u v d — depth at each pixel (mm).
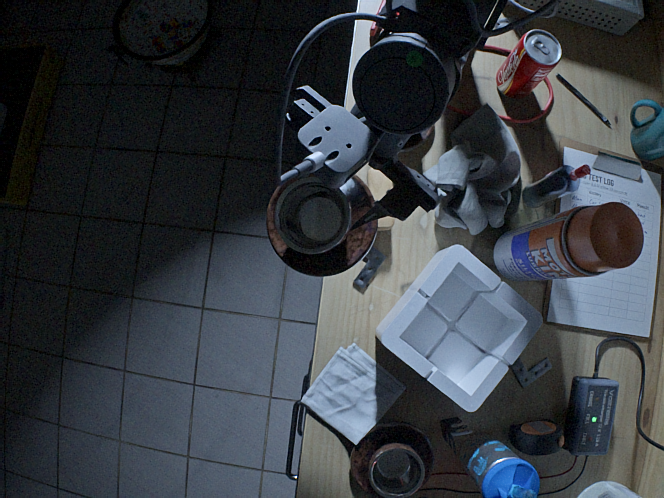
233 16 1595
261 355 1481
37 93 1461
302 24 1589
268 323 1491
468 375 564
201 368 1478
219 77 1571
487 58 632
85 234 1521
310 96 363
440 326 581
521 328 520
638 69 633
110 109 1564
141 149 1548
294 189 416
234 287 1502
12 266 1512
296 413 694
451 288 586
